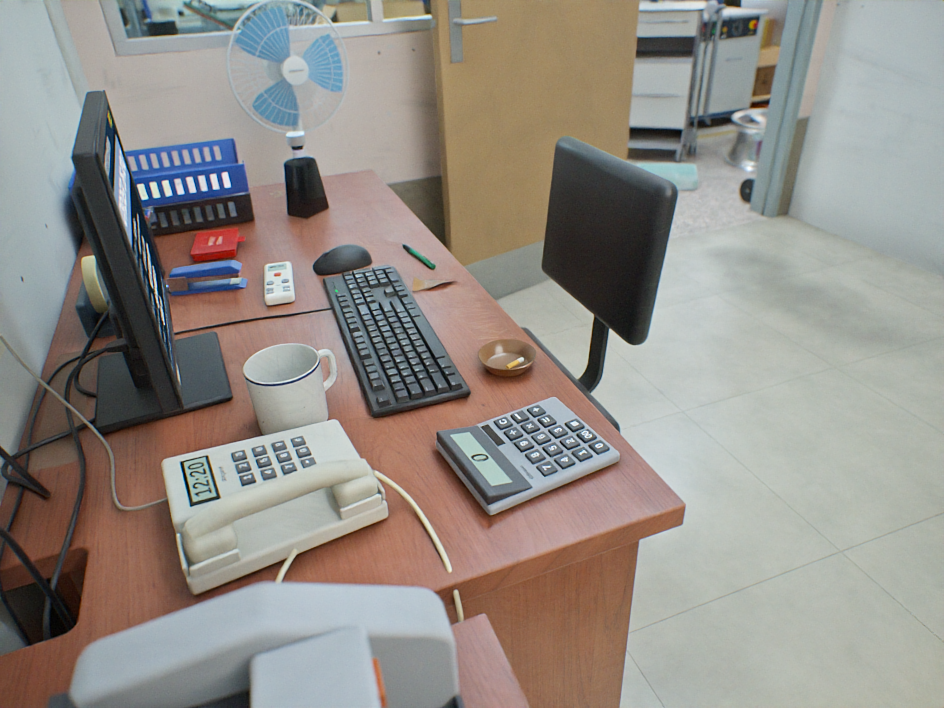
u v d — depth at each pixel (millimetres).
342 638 425
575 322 2584
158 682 409
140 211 987
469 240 2557
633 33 2609
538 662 793
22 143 1238
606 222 1289
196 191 1452
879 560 1568
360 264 1275
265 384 788
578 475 747
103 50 2086
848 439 1934
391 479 769
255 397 809
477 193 2488
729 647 1394
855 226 3094
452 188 2414
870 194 2988
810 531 1648
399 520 713
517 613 733
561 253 1471
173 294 1207
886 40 2775
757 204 3464
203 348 1019
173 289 1203
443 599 646
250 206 1506
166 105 2214
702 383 2200
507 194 2572
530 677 802
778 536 1639
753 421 2021
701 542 1632
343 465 681
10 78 1268
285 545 660
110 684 404
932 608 1456
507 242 2673
